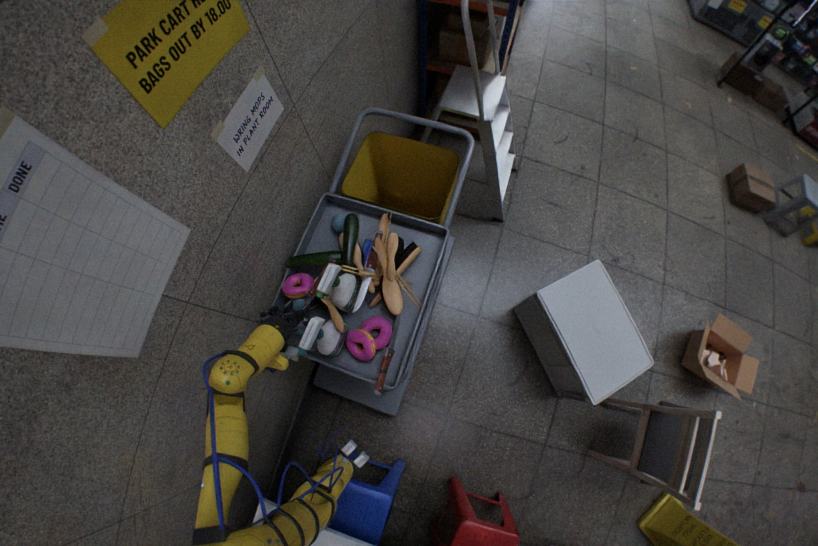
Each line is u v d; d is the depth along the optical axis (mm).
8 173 233
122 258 456
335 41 867
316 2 701
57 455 355
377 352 963
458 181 1032
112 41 304
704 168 2136
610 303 1420
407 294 1012
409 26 1375
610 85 2373
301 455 1625
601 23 2657
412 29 1427
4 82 190
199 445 808
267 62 643
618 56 2499
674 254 1926
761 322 1765
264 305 1011
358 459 952
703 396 1649
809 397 1569
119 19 297
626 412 1652
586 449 1604
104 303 436
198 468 818
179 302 630
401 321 988
